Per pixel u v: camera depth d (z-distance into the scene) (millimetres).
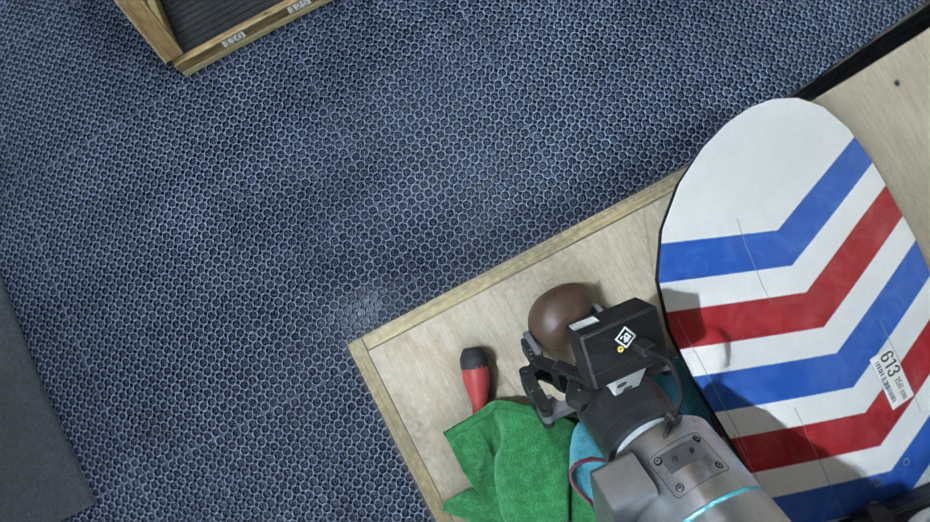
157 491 1430
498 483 534
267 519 1417
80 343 1466
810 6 1547
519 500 518
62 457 1423
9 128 1524
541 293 588
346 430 1437
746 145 478
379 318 1479
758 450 496
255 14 1508
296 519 1424
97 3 1565
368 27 1550
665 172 1496
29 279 1481
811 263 513
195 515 1423
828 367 503
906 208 546
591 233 595
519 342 583
